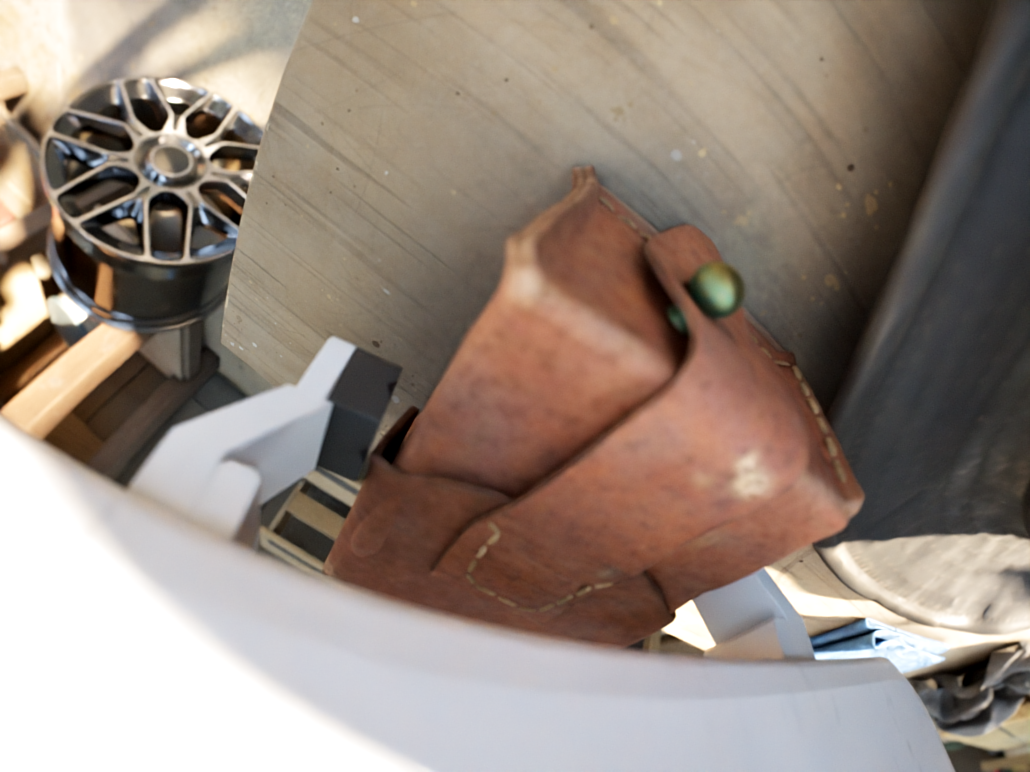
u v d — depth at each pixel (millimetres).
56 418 649
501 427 60
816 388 93
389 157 84
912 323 58
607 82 65
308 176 91
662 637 1727
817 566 142
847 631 168
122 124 539
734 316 65
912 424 74
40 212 712
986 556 110
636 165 74
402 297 109
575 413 56
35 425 582
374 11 63
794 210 70
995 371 61
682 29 56
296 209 98
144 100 609
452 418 61
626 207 77
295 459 62
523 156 78
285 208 99
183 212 639
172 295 702
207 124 765
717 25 54
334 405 62
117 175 541
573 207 57
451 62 68
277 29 651
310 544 1463
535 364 52
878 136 56
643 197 77
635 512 59
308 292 116
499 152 79
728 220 75
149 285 636
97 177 501
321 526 1286
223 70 725
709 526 58
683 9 53
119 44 685
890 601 129
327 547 1499
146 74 744
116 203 519
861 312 78
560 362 51
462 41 65
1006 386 63
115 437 1072
